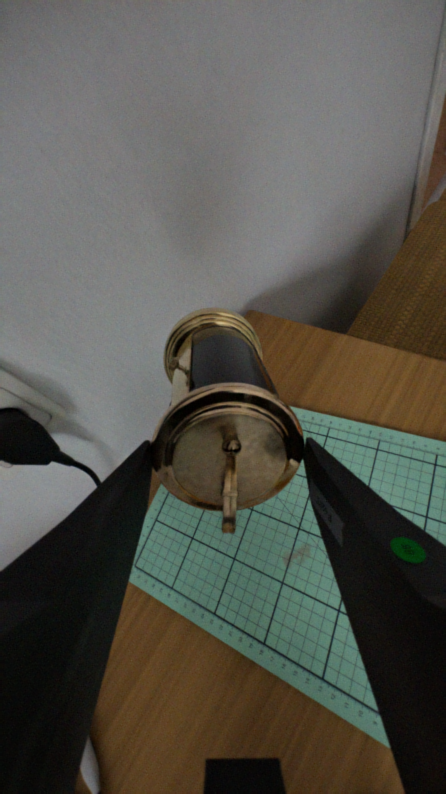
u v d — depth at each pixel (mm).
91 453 362
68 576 62
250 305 511
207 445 103
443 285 620
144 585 334
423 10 615
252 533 324
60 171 239
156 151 293
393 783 221
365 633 78
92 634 73
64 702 63
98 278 293
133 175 284
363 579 76
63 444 329
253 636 283
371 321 632
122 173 276
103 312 310
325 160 531
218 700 272
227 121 344
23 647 51
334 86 475
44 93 216
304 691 255
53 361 288
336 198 613
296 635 274
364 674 249
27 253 242
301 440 108
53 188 240
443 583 59
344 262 769
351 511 79
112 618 83
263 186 430
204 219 369
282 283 567
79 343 302
